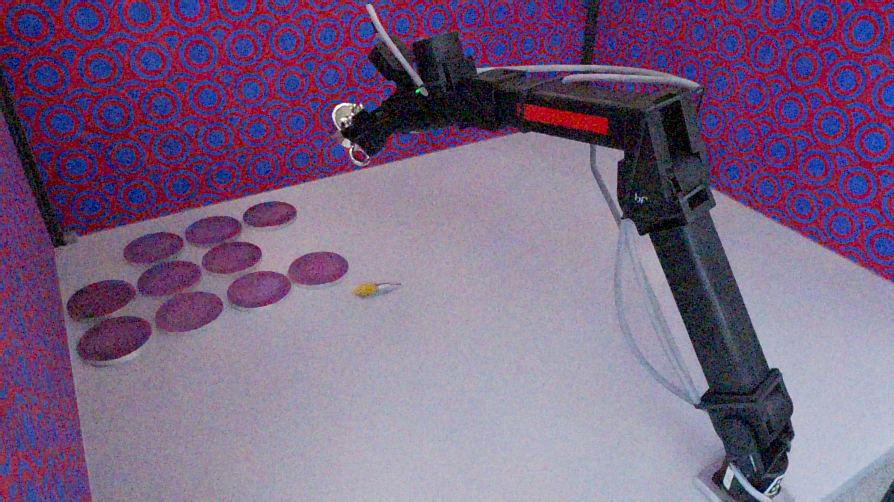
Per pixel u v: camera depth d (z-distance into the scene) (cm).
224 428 81.3
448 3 132.6
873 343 96.4
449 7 133.1
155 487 73.9
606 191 72.9
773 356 93.8
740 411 66.2
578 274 110.2
